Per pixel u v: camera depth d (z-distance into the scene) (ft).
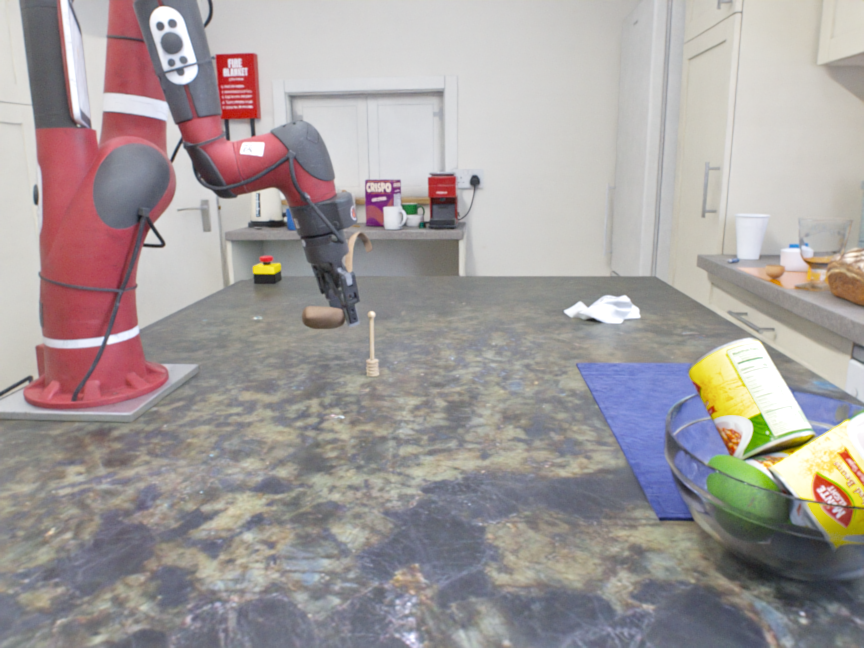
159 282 10.379
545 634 1.558
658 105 7.721
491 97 9.817
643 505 2.150
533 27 9.534
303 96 10.234
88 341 3.025
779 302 4.505
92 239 2.910
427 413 2.990
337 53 9.863
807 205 6.161
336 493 2.260
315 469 2.443
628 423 2.806
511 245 10.310
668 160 7.856
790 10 5.782
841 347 3.901
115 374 3.111
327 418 2.943
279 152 3.247
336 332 4.488
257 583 1.766
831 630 1.543
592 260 10.252
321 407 3.080
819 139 6.014
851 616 1.589
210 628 1.589
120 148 3.043
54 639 1.547
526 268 10.374
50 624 1.599
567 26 9.489
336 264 3.523
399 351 4.005
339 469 2.441
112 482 2.348
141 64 3.473
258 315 5.040
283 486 2.313
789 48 5.857
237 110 10.024
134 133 3.505
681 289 7.557
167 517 2.108
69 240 2.913
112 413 2.905
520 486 2.294
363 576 1.794
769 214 6.213
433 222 9.092
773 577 1.754
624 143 9.117
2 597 1.701
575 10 9.429
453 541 1.960
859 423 1.588
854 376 3.723
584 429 2.784
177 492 2.274
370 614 1.639
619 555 1.874
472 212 10.244
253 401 3.169
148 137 3.551
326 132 10.388
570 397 3.172
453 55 9.724
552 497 2.214
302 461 2.511
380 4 9.645
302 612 1.648
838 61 5.555
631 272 8.652
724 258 5.996
